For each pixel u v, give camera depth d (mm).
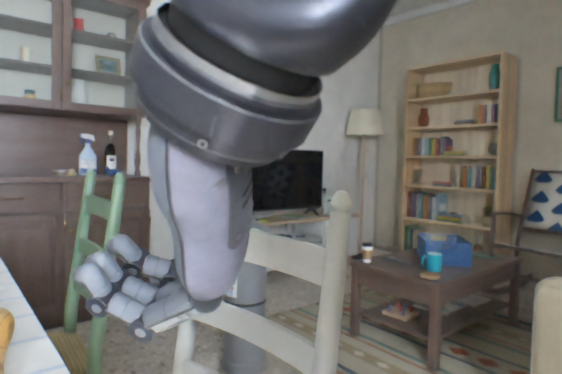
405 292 2130
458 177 3965
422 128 4128
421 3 4330
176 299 181
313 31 105
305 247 618
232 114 115
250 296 1910
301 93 136
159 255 3247
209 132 118
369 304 2930
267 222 3399
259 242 700
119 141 2986
